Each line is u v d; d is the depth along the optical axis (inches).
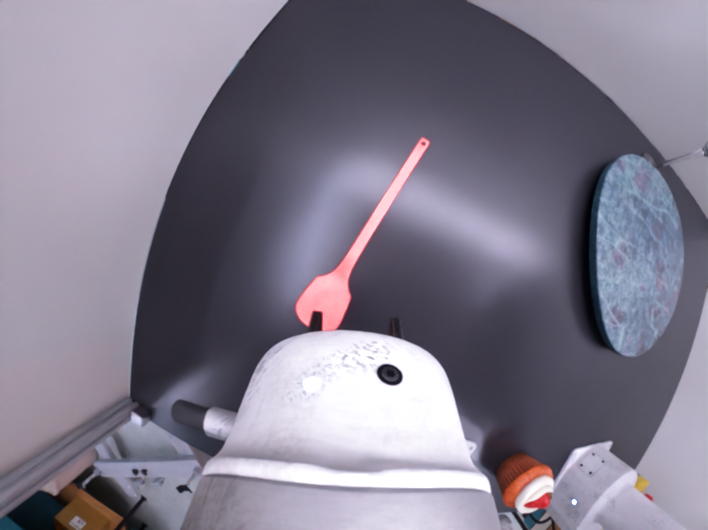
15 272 2.86
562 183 8.89
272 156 8.23
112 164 4.90
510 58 8.50
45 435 3.76
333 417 2.00
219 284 8.33
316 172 8.35
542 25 7.53
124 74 3.83
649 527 4.48
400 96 8.36
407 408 2.20
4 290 2.65
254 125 8.12
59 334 4.36
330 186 8.40
